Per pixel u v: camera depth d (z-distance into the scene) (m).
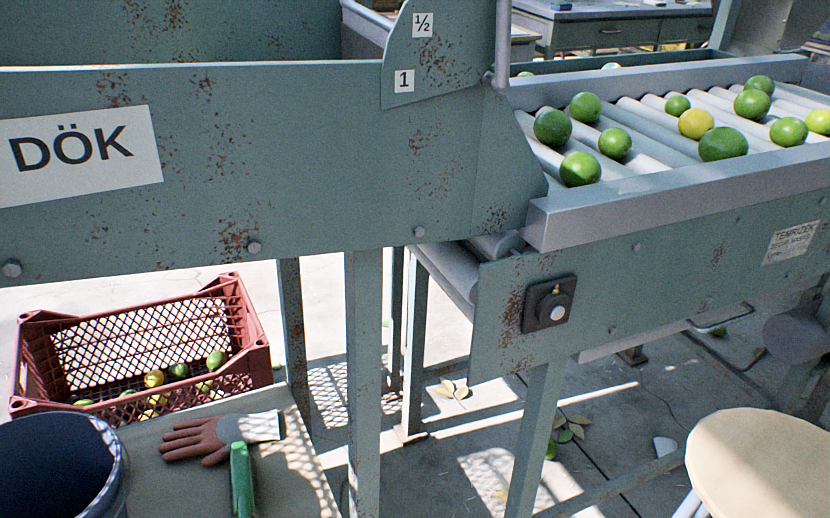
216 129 0.542
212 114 0.534
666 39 3.366
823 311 1.422
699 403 1.912
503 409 1.834
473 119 0.692
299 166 0.603
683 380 1.999
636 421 1.829
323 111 0.588
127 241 0.548
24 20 0.872
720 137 1.051
